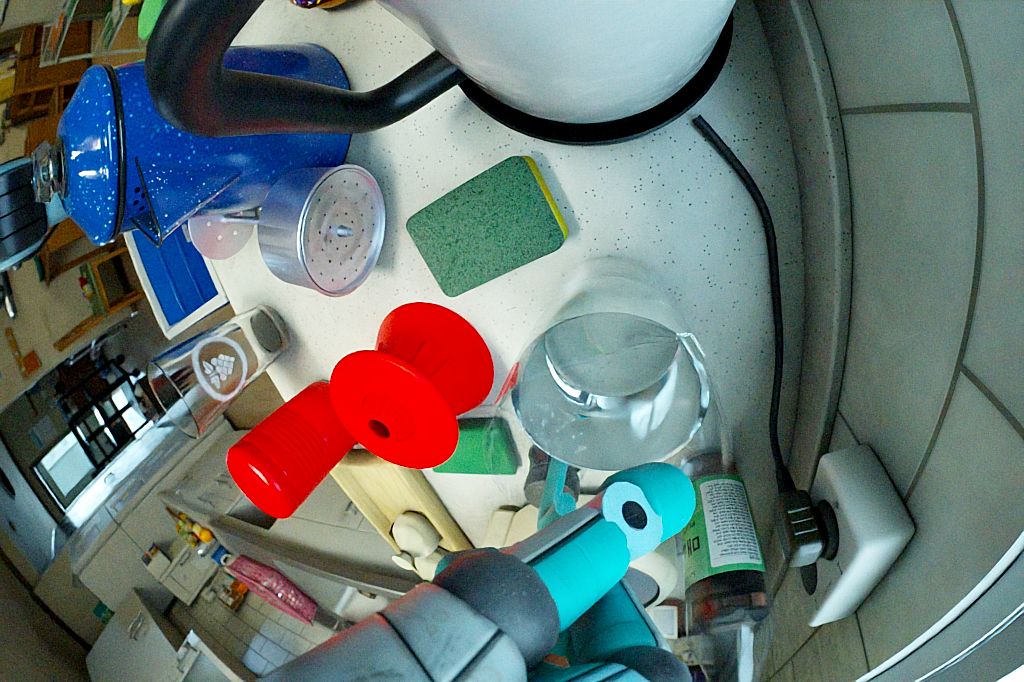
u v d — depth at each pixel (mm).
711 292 243
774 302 229
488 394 328
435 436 253
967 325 75
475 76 125
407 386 235
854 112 113
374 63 205
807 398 243
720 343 259
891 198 110
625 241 240
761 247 218
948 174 67
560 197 234
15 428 1501
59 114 652
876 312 145
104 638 619
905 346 121
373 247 266
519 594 54
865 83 94
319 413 329
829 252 172
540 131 197
